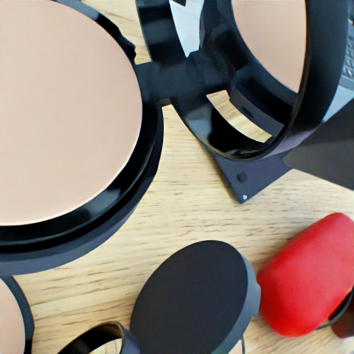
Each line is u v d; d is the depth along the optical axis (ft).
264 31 0.305
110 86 0.375
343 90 1.952
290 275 1.095
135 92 0.379
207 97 0.404
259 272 1.143
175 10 0.407
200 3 0.365
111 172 0.346
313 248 1.199
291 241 1.251
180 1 0.393
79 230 0.362
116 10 1.162
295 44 0.281
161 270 0.901
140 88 0.383
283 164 1.282
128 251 0.934
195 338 0.748
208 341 0.728
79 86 0.367
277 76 0.308
